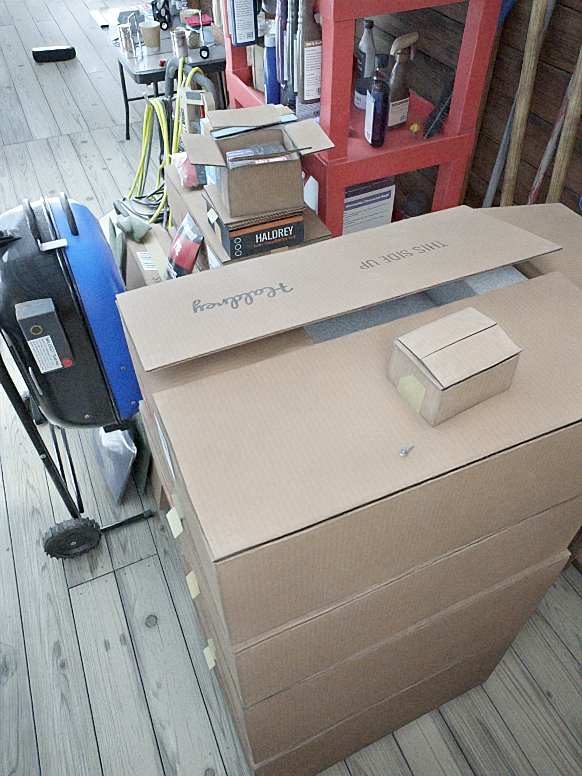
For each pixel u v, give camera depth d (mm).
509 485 798
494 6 1427
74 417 1667
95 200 3511
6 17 5975
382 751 1548
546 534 1017
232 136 1497
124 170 3766
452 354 710
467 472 718
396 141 1716
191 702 1633
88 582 1874
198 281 941
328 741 1319
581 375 795
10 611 1814
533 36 1358
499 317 868
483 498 792
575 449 804
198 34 3254
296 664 909
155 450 1024
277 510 658
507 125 1610
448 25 1797
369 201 1784
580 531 1936
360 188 1775
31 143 4038
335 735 1311
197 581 1092
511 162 1588
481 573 1010
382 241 1003
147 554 1937
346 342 830
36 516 2040
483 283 986
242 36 1735
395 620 978
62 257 1459
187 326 824
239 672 834
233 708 1283
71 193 3570
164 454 918
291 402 760
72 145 4014
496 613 1191
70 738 1579
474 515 819
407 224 1053
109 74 4907
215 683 1665
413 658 1168
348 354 815
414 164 1633
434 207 1832
